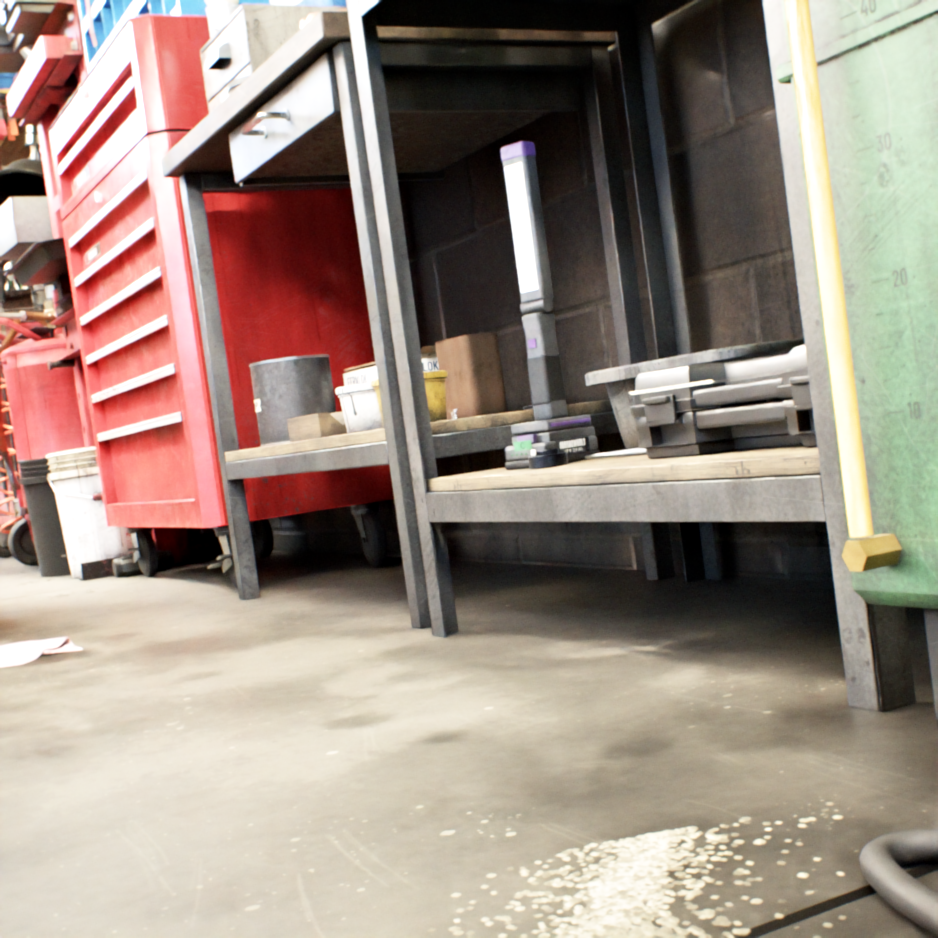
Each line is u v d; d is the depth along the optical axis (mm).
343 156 2339
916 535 849
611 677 1449
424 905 821
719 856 839
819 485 1172
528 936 750
